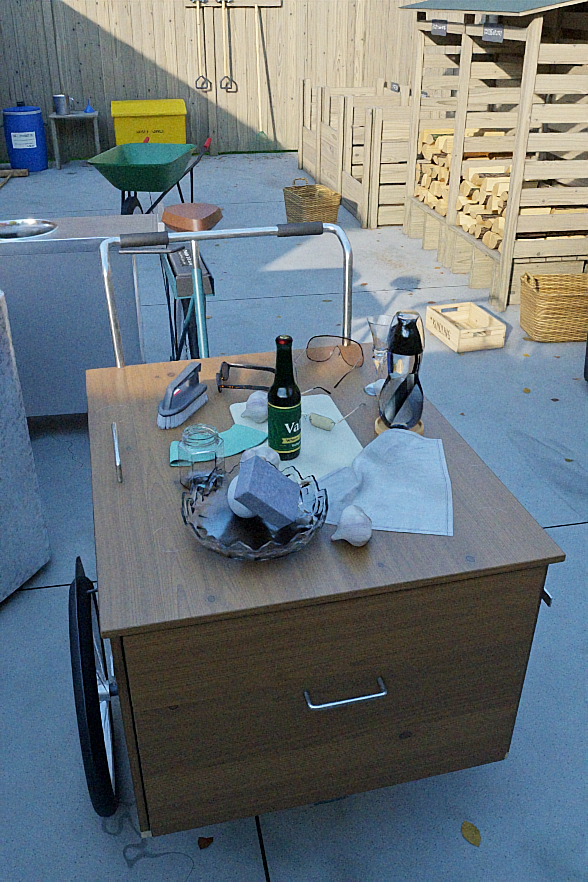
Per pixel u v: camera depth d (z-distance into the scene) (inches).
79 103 322.86
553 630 86.31
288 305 176.60
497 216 180.42
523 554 47.43
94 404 64.70
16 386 83.18
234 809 51.74
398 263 204.60
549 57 149.69
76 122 326.15
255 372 70.20
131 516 50.84
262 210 254.85
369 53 328.32
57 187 287.19
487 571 46.42
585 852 63.37
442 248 203.92
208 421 62.16
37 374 117.28
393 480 54.40
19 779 69.46
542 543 48.38
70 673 80.69
